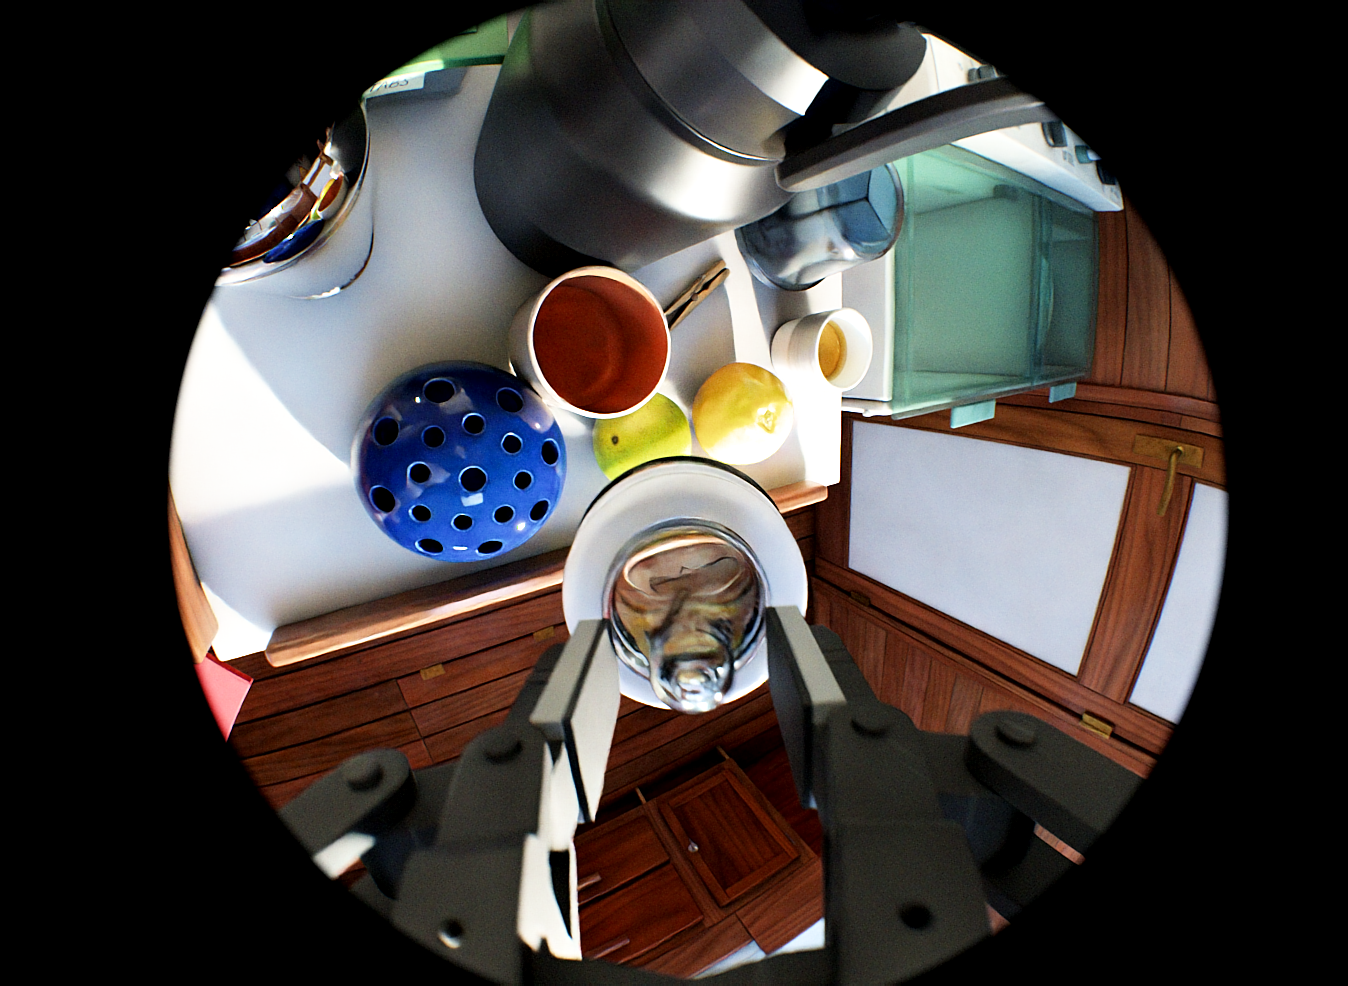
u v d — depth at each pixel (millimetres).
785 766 1907
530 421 248
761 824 1423
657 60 109
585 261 238
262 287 141
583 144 138
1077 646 998
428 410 219
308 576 261
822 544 1723
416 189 239
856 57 103
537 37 118
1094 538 924
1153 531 805
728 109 117
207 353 203
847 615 1691
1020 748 53
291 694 987
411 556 291
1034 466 1011
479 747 61
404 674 1126
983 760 53
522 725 66
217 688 349
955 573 1266
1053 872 50
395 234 240
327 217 121
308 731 1023
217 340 205
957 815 54
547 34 117
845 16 98
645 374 284
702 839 1390
